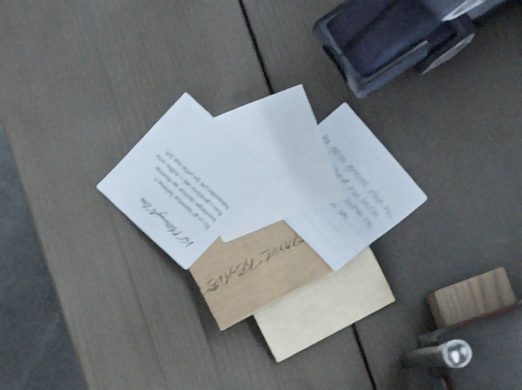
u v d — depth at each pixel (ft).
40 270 5.210
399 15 2.193
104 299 2.577
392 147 2.613
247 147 2.606
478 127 2.618
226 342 2.569
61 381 5.163
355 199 2.582
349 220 2.553
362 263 2.542
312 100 2.622
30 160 2.606
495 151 2.613
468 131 2.617
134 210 2.590
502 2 2.525
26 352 5.174
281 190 2.568
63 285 2.579
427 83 2.627
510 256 2.591
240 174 2.585
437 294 2.467
